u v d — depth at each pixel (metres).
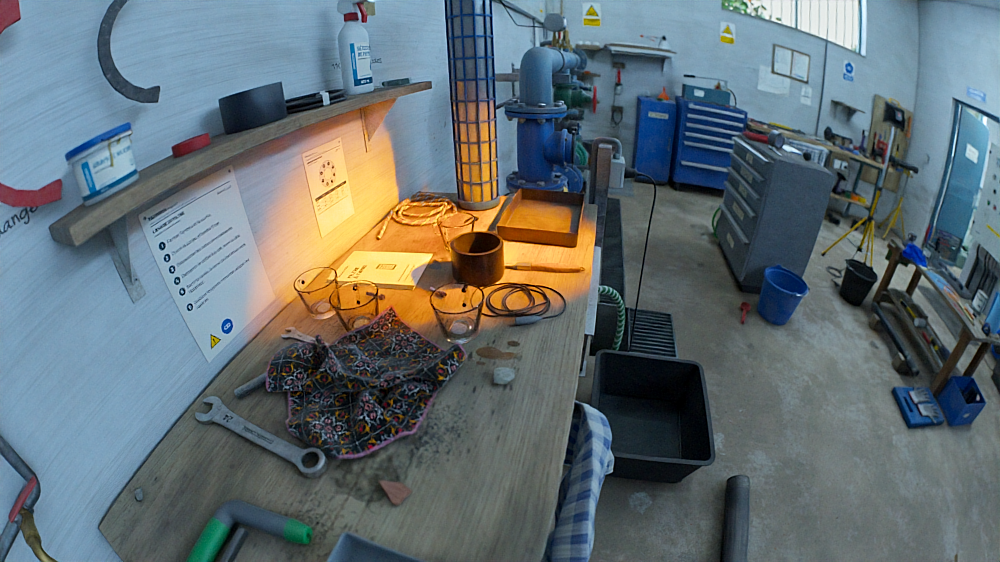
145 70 0.337
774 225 1.758
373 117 0.917
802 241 1.734
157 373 0.453
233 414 0.488
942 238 2.133
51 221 0.251
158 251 0.442
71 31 0.186
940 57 1.274
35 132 0.193
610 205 3.224
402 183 1.195
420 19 1.078
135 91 0.302
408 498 0.403
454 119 0.974
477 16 0.787
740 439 1.237
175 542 0.304
